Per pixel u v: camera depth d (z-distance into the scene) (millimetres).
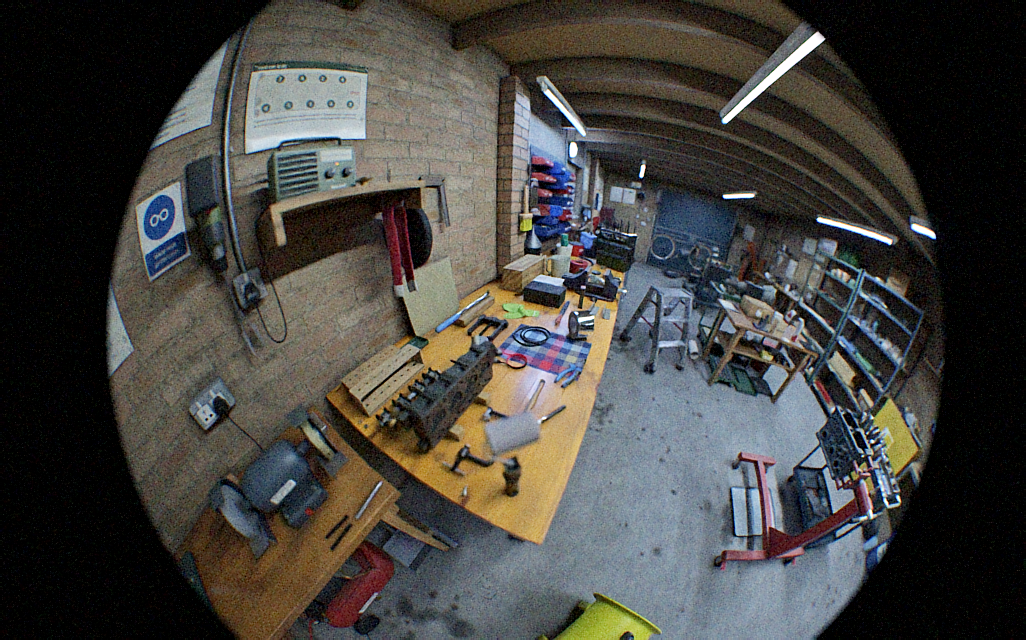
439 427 547
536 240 1722
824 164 538
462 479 511
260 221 310
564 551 921
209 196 110
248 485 208
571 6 309
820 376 1725
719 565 631
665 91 920
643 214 5259
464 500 465
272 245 303
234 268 300
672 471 1284
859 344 1034
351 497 410
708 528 886
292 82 184
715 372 1917
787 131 574
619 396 1908
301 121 295
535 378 836
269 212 246
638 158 2998
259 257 367
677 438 1510
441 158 869
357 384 632
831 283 1669
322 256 567
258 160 246
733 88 497
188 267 158
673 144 1916
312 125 333
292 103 232
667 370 2196
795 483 888
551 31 540
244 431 338
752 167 1551
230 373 326
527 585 761
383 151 610
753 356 1679
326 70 244
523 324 1146
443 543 841
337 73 281
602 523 1047
